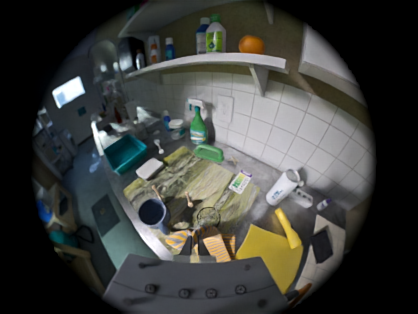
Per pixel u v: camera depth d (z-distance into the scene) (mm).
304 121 318
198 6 195
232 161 579
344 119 193
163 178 511
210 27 193
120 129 934
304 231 295
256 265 66
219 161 529
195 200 433
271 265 237
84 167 1794
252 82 368
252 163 565
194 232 128
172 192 459
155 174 528
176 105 742
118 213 1189
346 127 198
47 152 1157
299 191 386
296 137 376
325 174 341
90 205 1205
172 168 553
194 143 694
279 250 268
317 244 219
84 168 1772
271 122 420
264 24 179
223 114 551
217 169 542
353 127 175
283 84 296
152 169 517
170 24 335
